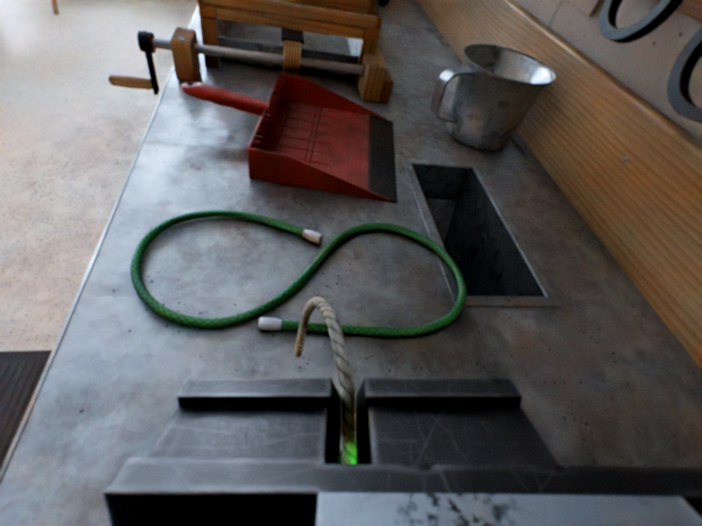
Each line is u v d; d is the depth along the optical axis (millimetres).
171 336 359
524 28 755
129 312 369
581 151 609
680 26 493
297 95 686
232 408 62
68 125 2015
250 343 367
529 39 739
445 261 478
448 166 640
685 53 418
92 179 1776
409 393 62
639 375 417
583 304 475
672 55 502
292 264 442
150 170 511
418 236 497
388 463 51
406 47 995
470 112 654
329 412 62
